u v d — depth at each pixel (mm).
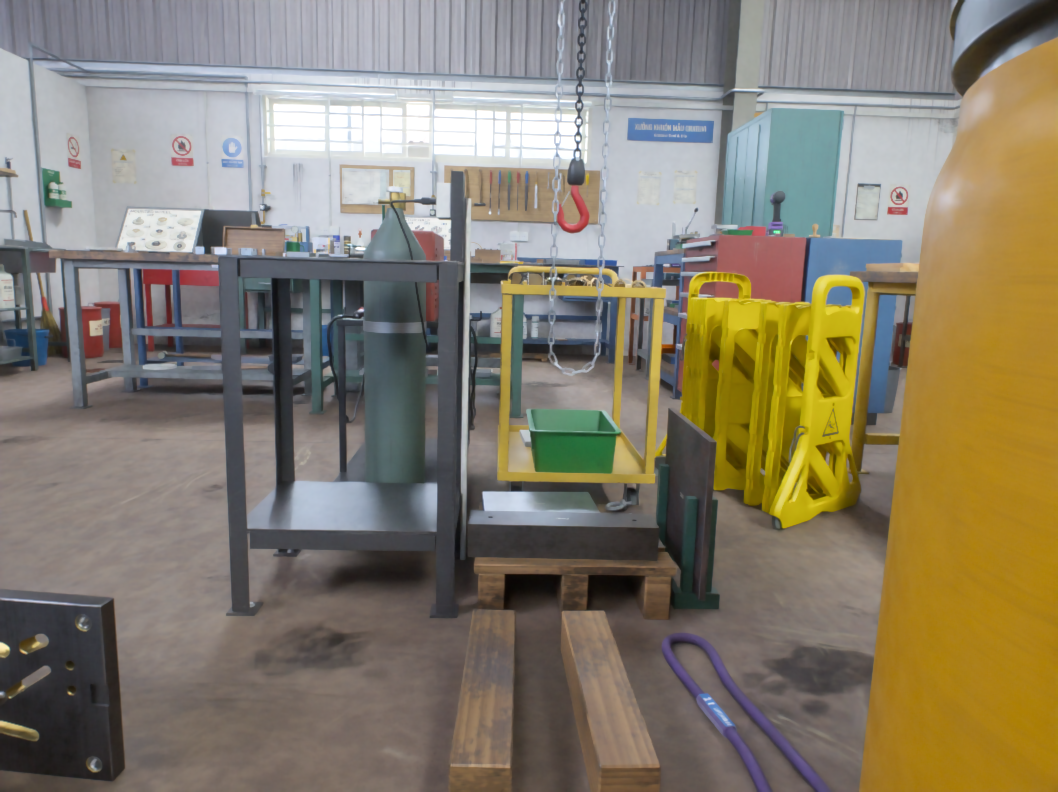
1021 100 638
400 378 2149
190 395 4452
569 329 7224
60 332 6398
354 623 1671
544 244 7080
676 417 1996
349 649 1557
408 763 1204
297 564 1990
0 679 1132
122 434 3411
